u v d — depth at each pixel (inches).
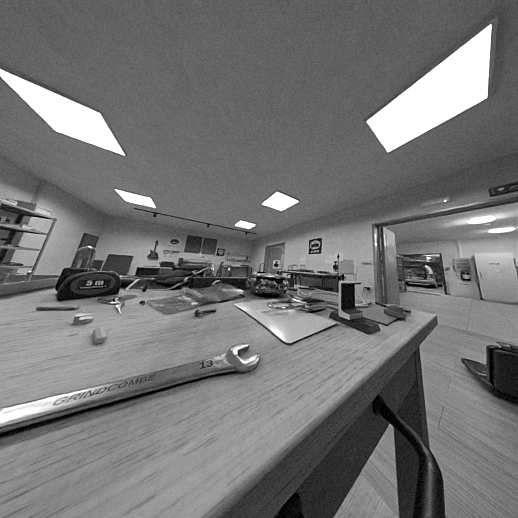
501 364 25.39
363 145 56.39
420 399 9.28
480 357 40.90
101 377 3.30
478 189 61.23
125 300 9.40
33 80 41.44
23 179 88.47
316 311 9.58
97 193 114.12
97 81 41.04
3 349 4.03
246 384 3.35
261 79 38.39
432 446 18.71
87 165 79.51
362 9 27.27
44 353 3.97
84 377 3.27
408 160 62.39
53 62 37.54
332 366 4.17
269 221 157.78
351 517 9.60
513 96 38.69
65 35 32.79
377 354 4.93
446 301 134.33
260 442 2.26
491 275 151.01
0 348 4.06
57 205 109.77
